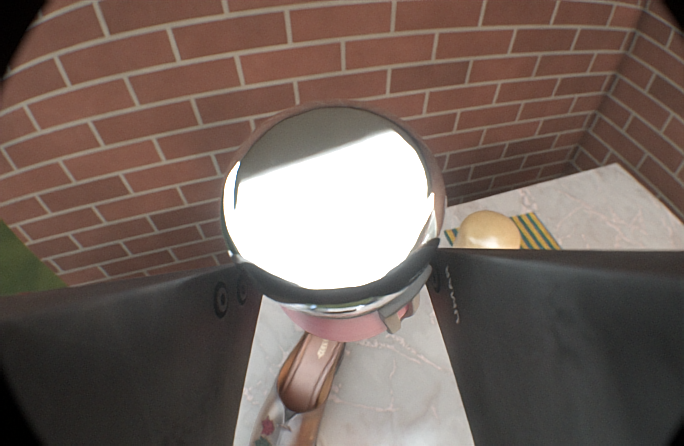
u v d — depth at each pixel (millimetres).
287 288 66
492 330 56
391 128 76
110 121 591
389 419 432
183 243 884
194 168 729
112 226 769
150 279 57
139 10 478
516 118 910
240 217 70
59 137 575
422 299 550
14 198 622
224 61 584
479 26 675
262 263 67
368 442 414
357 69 674
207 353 62
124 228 785
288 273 67
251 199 71
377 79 704
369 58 664
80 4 435
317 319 110
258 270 67
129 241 820
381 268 67
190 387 54
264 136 76
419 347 497
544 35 732
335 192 71
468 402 70
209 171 746
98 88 541
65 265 806
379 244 68
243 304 86
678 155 762
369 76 693
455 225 656
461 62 730
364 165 73
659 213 682
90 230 755
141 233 814
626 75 850
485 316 59
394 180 72
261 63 608
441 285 88
